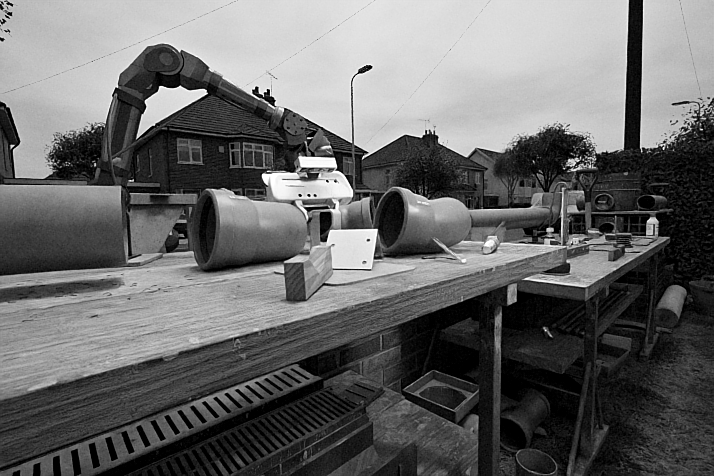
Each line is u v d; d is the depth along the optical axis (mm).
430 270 509
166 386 225
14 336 263
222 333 261
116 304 354
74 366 208
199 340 247
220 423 676
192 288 424
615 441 1238
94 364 210
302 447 616
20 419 178
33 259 393
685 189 3262
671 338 2164
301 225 630
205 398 766
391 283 425
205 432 656
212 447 614
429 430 784
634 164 3524
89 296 388
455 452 710
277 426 660
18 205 381
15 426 176
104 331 271
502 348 1246
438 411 1077
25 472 548
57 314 321
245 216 539
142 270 574
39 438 183
